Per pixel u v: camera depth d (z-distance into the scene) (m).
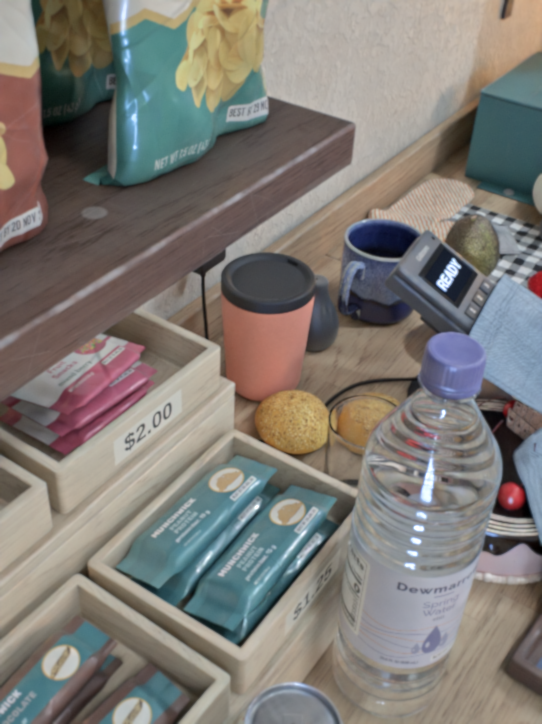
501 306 0.839
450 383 0.471
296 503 0.635
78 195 0.446
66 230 0.418
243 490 0.641
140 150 0.440
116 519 0.616
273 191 0.481
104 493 0.592
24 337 0.358
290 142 0.507
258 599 0.573
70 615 0.585
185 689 0.557
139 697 0.518
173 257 0.425
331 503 0.645
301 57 0.929
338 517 0.672
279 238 1.042
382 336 0.994
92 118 0.520
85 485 0.580
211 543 0.628
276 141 0.507
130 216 0.432
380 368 0.948
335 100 1.028
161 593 0.604
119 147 0.441
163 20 0.413
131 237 0.416
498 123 1.250
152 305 0.873
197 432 0.668
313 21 0.922
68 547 0.578
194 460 0.682
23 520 0.535
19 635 0.545
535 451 0.716
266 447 0.685
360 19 1.004
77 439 0.609
